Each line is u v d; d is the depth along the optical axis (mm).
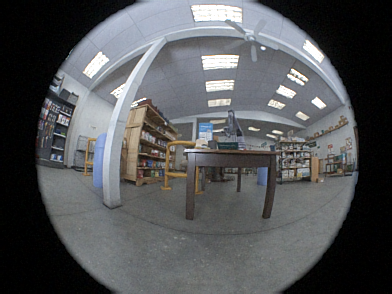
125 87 930
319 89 1275
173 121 6027
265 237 462
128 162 2123
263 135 8902
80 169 1786
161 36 1146
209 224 795
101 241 242
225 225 761
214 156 936
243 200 1468
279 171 2646
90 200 645
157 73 2543
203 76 2965
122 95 907
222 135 10186
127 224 573
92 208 530
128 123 2304
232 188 2509
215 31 1049
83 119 1930
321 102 1770
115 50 1023
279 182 2506
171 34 1131
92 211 486
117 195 851
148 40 1205
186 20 800
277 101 3880
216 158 930
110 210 675
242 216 909
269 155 849
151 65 2141
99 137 1259
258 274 153
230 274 214
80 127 1855
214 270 261
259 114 5216
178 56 2017
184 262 324
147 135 2472
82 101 1614
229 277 193
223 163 914
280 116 4954
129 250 304
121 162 2167
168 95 3836
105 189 757
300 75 1632
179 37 1256
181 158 10867
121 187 1603
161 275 197
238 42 1112
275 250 282
